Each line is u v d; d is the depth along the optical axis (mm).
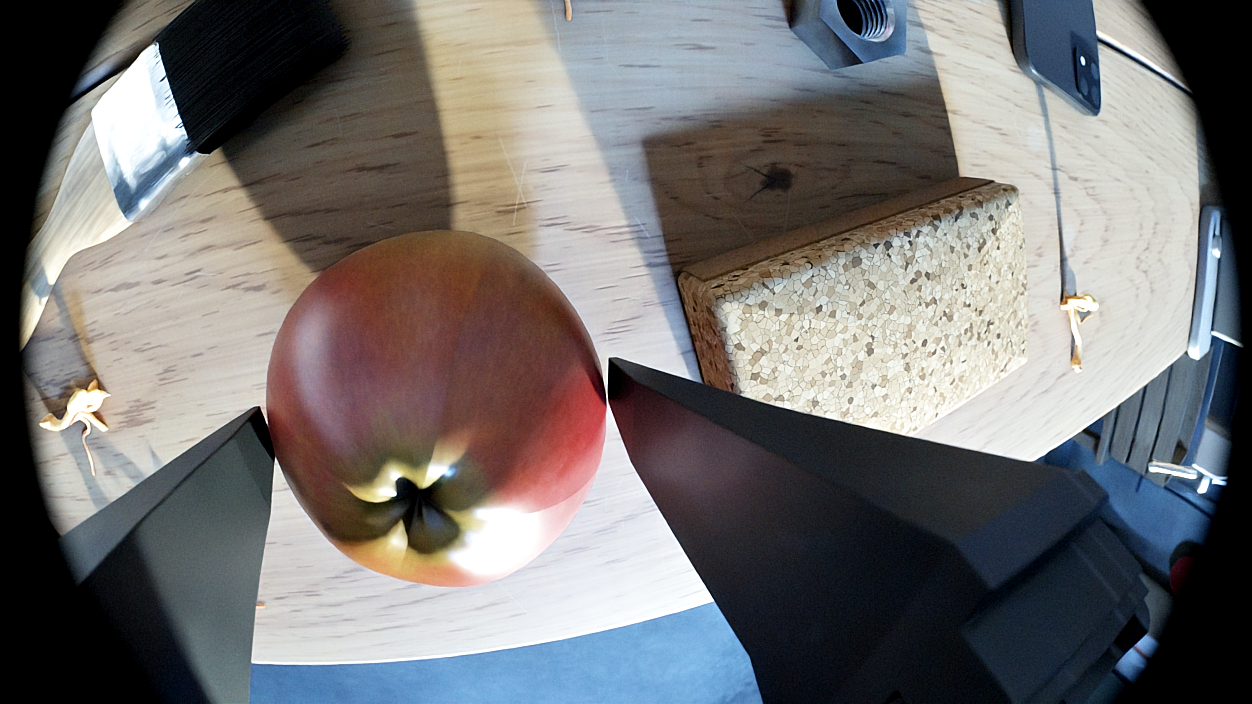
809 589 58
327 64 109
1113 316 211
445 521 75
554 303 95
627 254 141
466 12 114
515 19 118
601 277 141
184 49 85
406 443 70
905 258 128
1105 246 195
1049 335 195
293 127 111
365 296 77
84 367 105
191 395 120
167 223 106
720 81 134
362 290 78
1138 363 236
